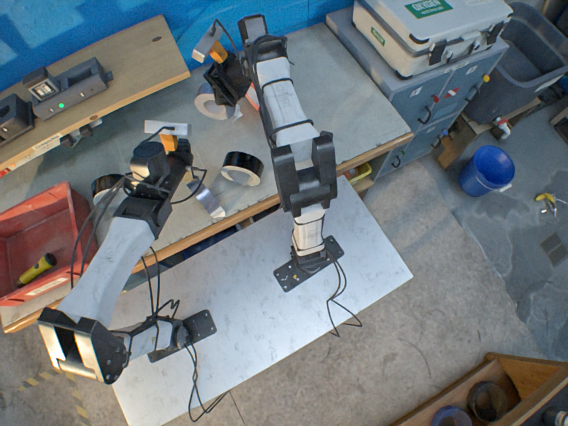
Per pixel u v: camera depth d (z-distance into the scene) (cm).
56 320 35.4
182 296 80.1
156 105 100.2
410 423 134.1
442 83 108.6
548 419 87.5
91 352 35.6
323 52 107.3
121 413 146.1
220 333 76.8
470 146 198.4
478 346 156.1
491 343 156.3
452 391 138.5
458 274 169.9
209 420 145.9
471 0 89.0
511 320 160.1
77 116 69.2
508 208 183.0
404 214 182.8
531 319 159.5
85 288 39.1
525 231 177.6
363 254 83.4
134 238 46.5
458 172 191.8
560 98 213.8
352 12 110.2
